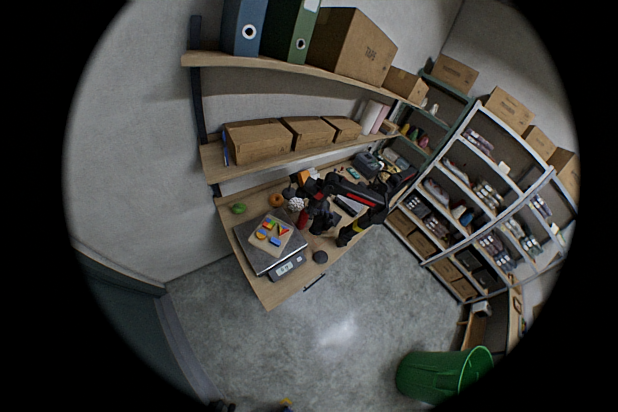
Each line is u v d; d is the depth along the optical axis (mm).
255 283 556
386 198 556
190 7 195
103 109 174
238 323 868
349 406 454
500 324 700
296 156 603
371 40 370
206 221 797
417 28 765
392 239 2027
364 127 986
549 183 631
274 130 535
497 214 1051
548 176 511
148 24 150
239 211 736
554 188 576
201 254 968
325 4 402
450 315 1220
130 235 428
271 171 847
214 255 1111
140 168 362
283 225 762
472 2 654
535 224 780
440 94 1436
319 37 370
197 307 824
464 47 1005
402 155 2074
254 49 231
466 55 1031
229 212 765
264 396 446
